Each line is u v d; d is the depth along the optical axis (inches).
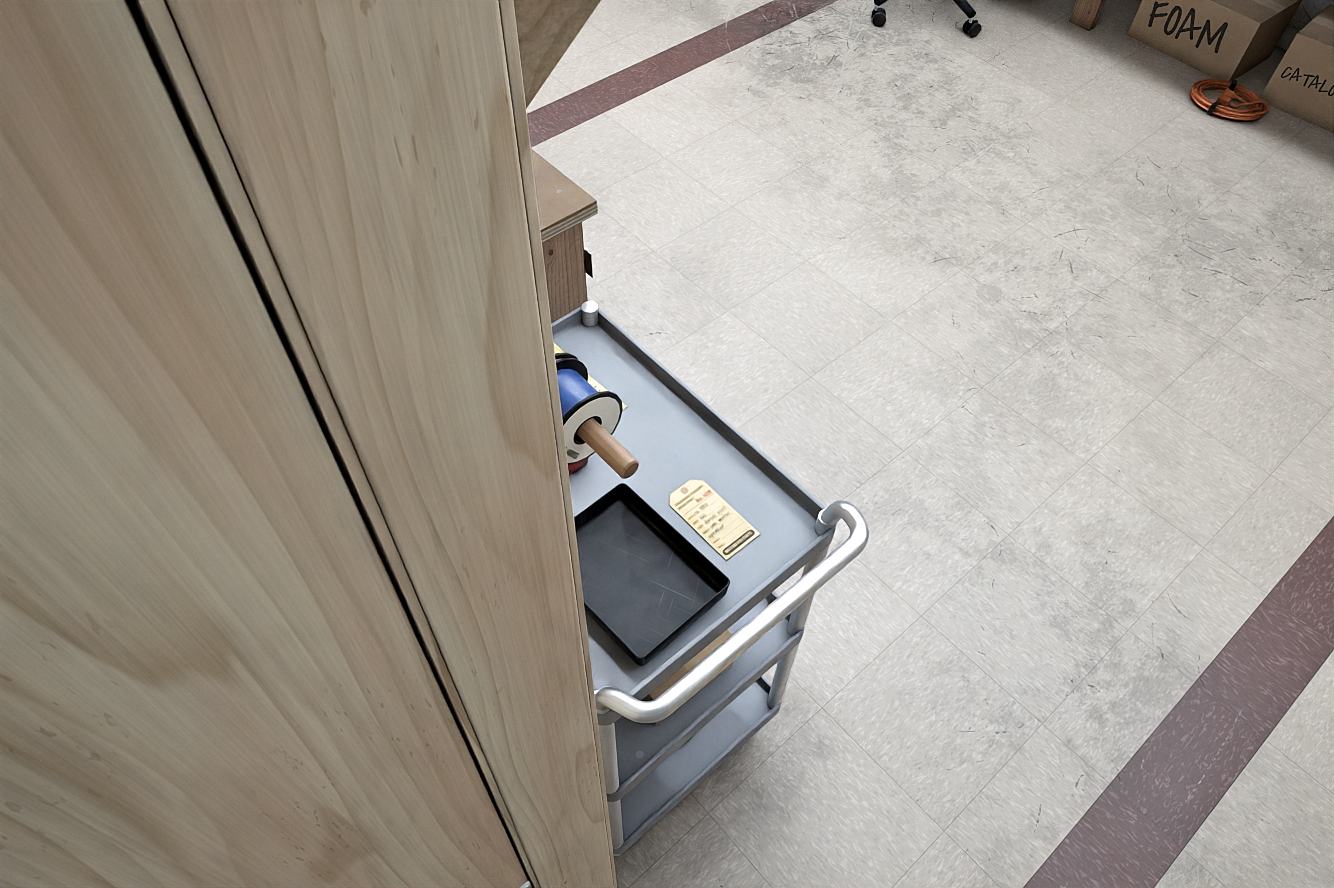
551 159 112.82
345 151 10.66
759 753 69.92
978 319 97.84
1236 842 66.73
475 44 10.94
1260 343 96.52
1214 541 81.92
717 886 64.33
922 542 81.29
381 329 12.77
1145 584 79.21
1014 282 101.34
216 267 10.65
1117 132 118.36
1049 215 108.26
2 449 10.27
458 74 11.04
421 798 24.38
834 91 122.67
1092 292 100.63
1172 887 64.84
